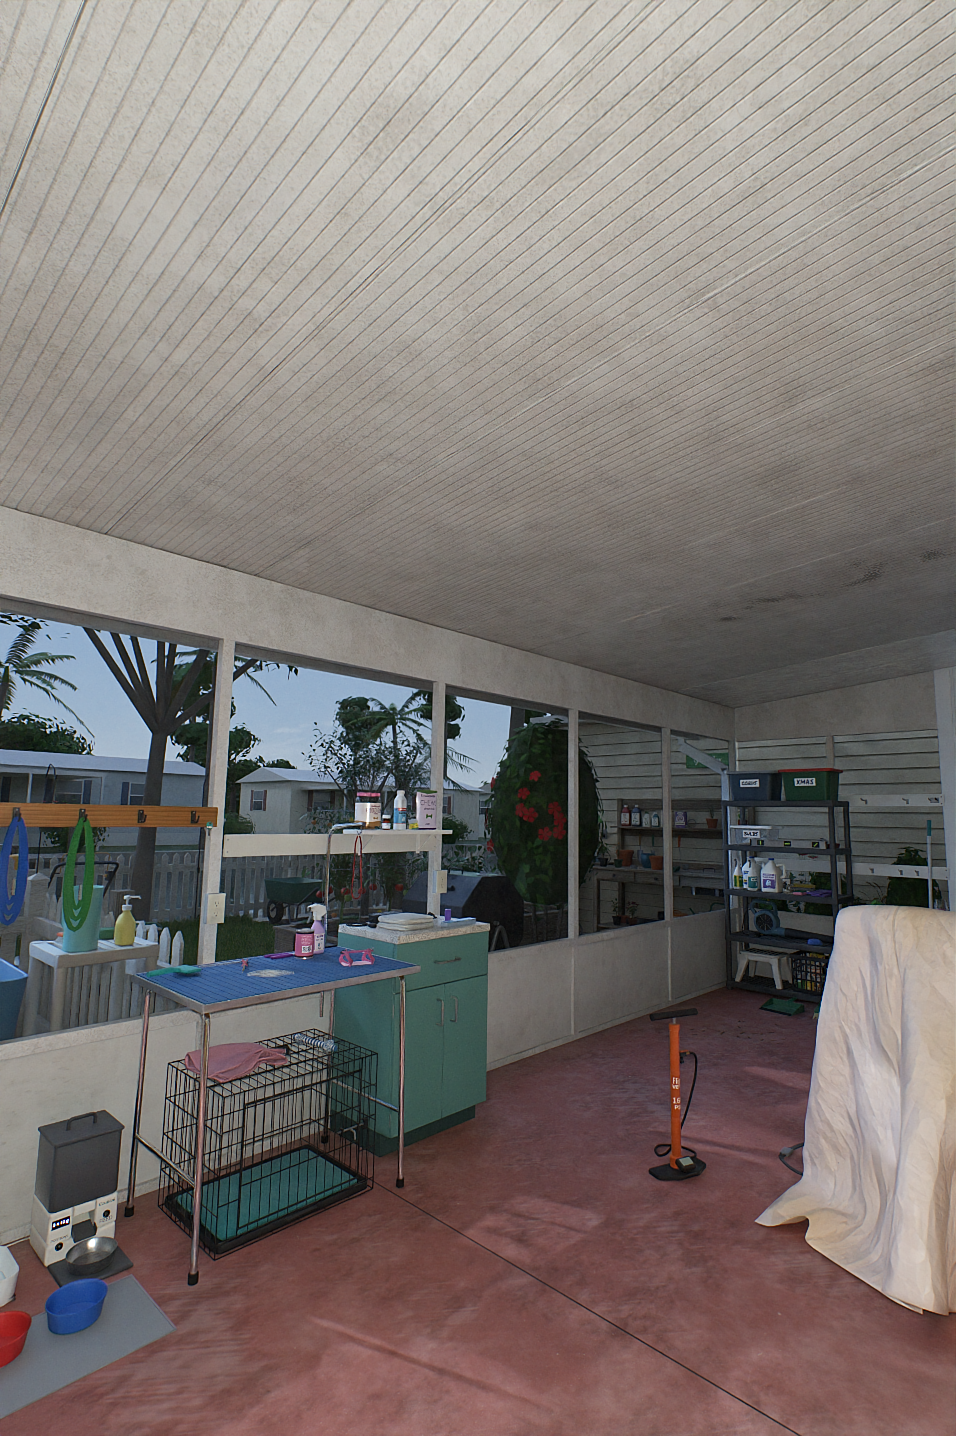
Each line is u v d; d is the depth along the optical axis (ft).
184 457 7.205
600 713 16.127
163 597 9.125
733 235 4.925
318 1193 8.057
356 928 10.263
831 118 4.166
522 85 3.897
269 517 8.496
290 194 4.455
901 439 7.520
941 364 6.365
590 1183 8.825
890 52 3.833
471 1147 9.733
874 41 3.777
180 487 7.746
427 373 6.150
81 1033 8.059
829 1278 7.062
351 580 10.450
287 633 10.403
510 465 7.629
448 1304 6.594
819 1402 5.550
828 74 3.927
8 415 6.408
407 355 5.921
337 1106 10.127
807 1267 7.231
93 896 8.645
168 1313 6.414
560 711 17.262
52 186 4.327
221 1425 5.251
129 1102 8.423
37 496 7.766
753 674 17.289
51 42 3.591
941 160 4.450
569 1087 11.963
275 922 29.136
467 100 3.959
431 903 12.071
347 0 3.476
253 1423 5.273
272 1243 7.485
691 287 5.359
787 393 6.656
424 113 4.016
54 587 8.218
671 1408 5.470
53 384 6.040
